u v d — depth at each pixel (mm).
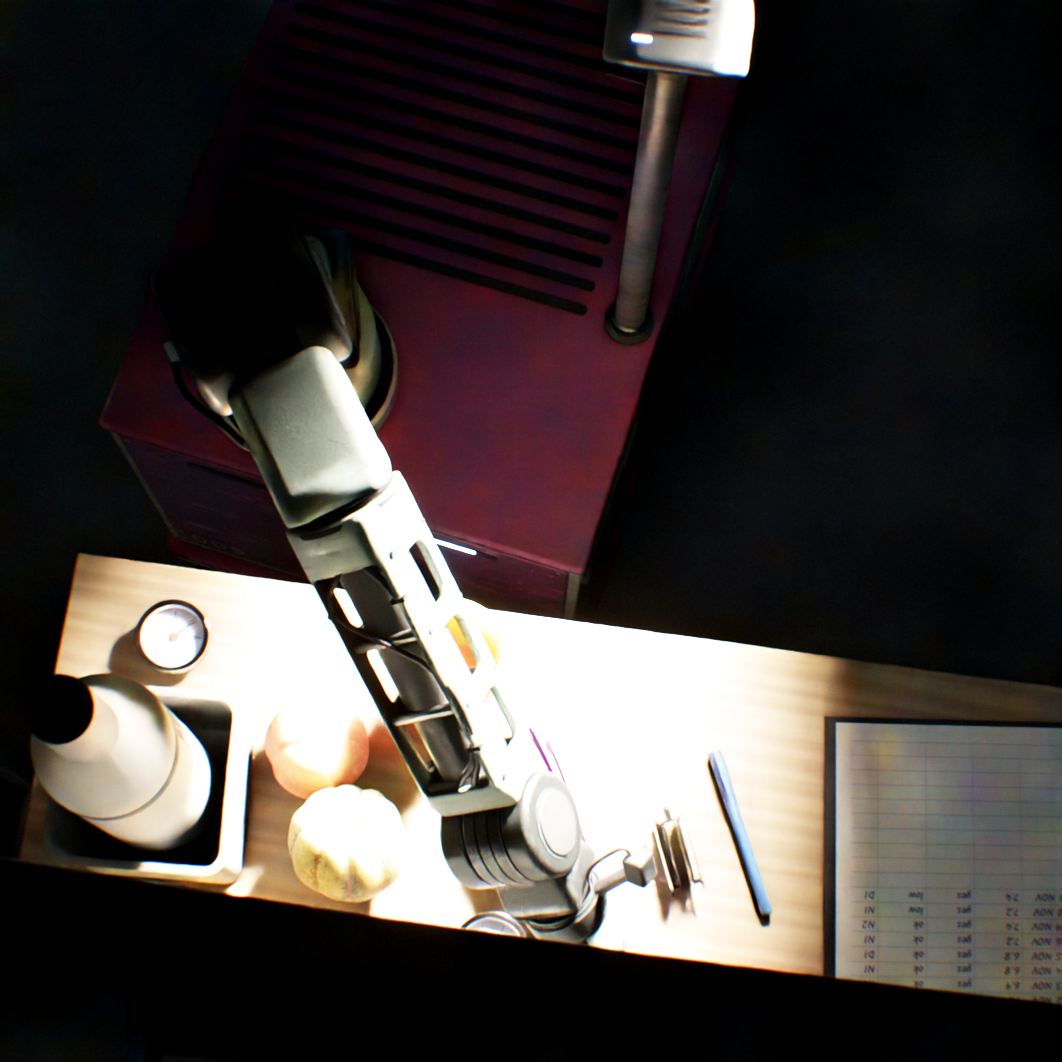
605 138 2035
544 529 1917
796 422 2610
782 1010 802
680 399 2617
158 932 807
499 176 2023
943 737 1600
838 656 2522
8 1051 753
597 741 1599
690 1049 797
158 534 2555
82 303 2645
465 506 1923
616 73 2056
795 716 1607
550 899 1393
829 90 2751
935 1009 802
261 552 2272
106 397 2607
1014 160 2725
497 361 1966
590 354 1969
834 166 2717
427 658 1300
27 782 2266
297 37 2066
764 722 1605
